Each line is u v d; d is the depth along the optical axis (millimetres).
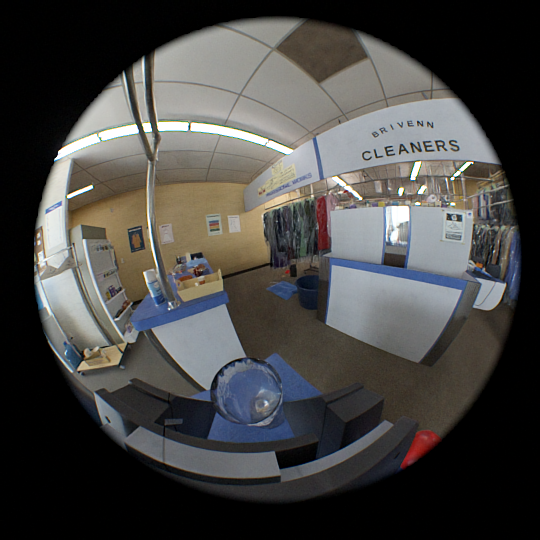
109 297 654
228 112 730
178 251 2413
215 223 2925
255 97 583
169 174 1572
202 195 2549
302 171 1554
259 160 2043
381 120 477
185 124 638
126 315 937
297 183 1702
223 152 1540
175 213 2210
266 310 1783
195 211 2527
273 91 520
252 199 2916
